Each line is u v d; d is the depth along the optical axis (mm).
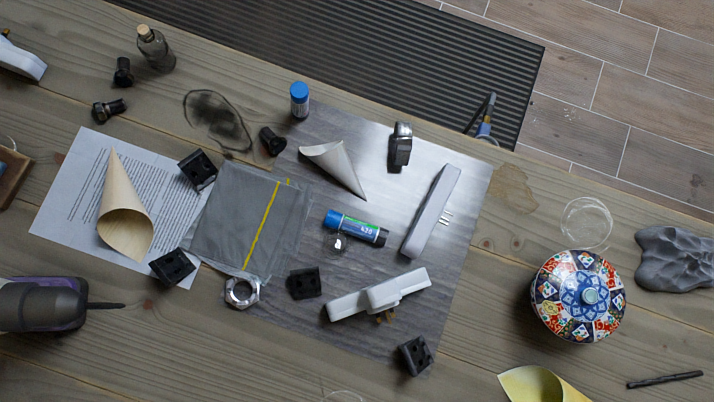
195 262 750
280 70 812
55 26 800
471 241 784
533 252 787
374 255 768
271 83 807
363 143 798
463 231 784
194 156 737
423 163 799
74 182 759
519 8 1868
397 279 720
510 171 808
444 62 1807
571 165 1775
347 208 778
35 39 794
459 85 1795
